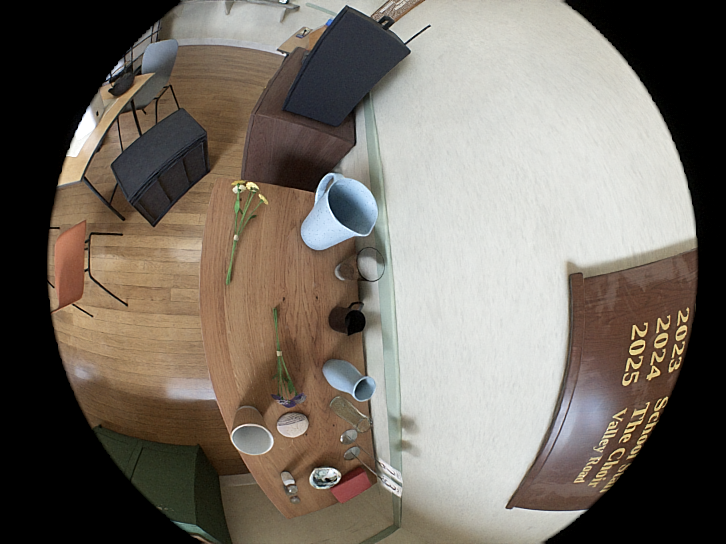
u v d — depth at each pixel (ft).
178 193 2.323
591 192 0.456
